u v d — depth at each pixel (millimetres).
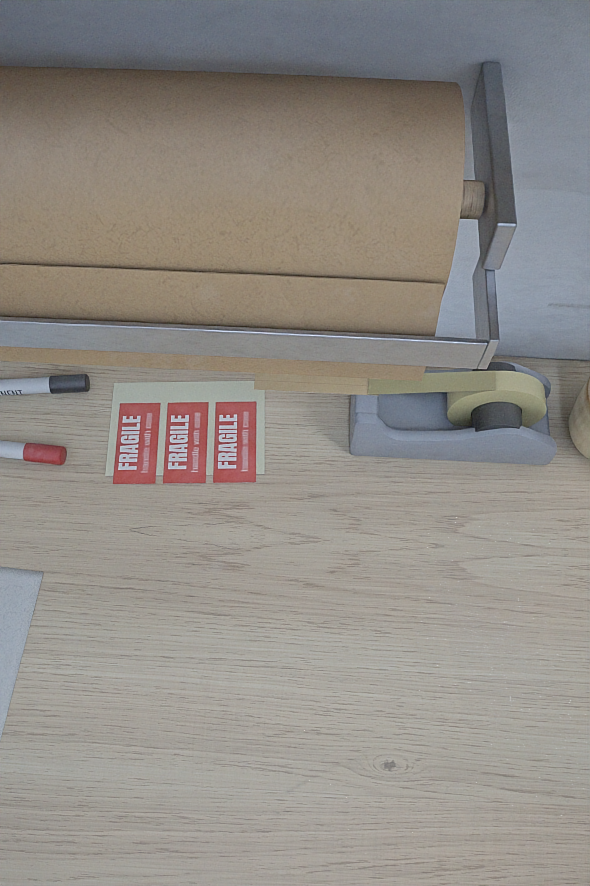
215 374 750
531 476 706
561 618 651
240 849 576
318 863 572
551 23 428
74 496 696
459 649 640
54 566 668
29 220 388
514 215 403
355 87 388
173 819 585
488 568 669
